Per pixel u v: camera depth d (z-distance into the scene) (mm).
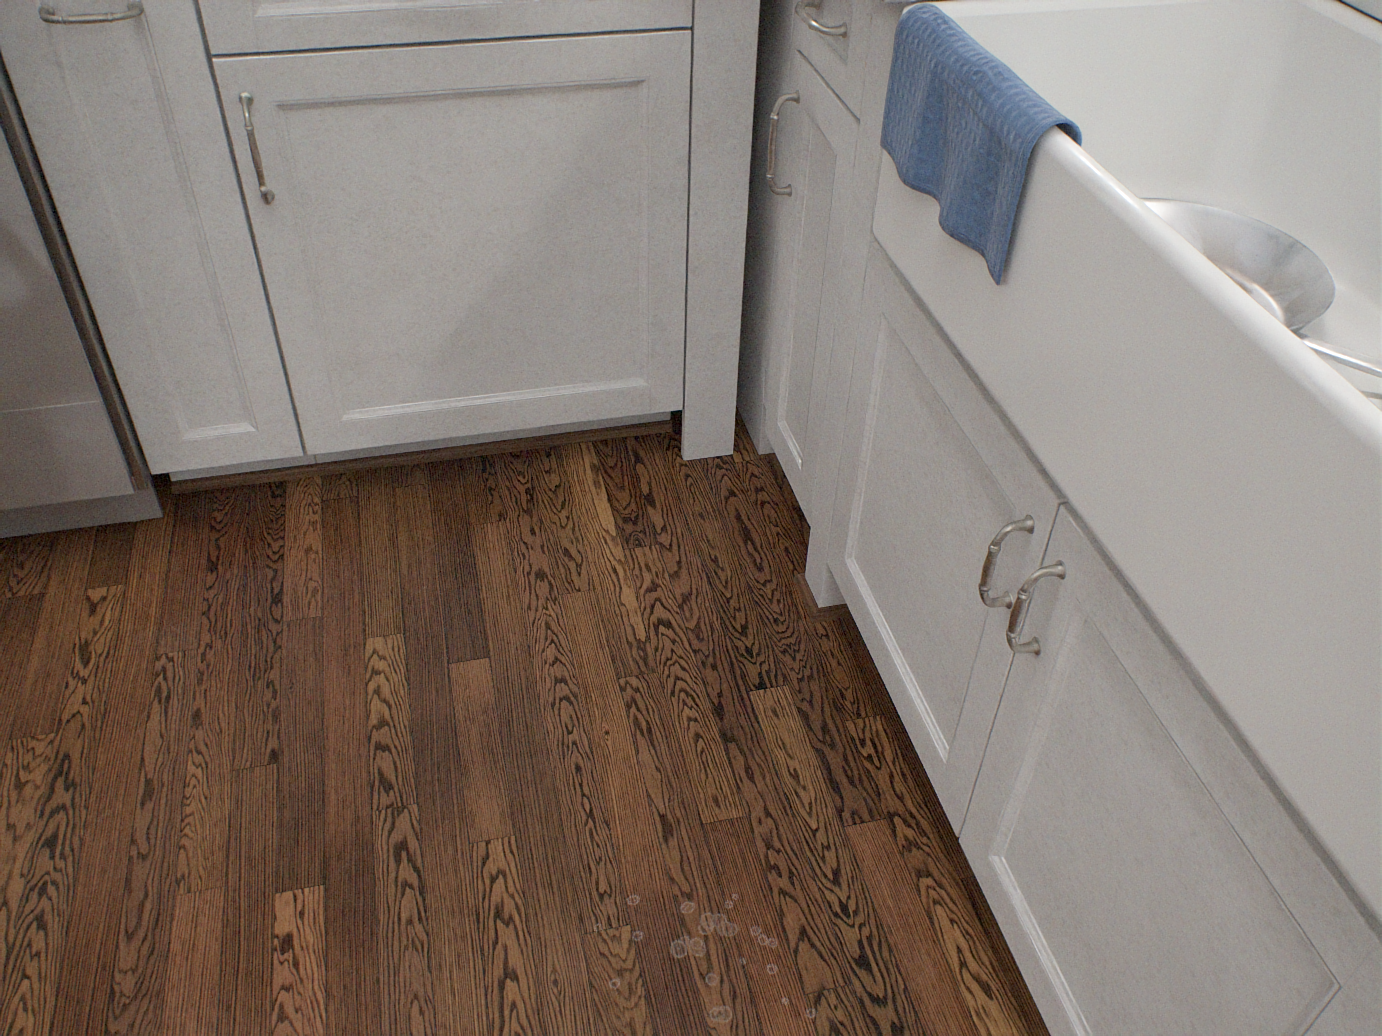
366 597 1755
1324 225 1209
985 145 985
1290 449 694
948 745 1338
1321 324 1133
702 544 1859
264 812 1469
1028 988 1318
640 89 1583
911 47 1103
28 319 1508
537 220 1674
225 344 1684
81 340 1579
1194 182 1330
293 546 1835
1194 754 857
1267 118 1268
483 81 1522
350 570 1797
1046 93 1221
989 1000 1306
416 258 1668
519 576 1796
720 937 1356
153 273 1593
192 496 1919
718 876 1415
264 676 1635
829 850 1446
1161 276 793
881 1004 1300
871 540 1495
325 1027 1267
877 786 1519
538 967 1323
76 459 1656
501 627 1715
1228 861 848
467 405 1840
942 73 1046
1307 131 1216
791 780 1523
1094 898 1051
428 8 1449
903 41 1115
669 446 2047
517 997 1297
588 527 1883
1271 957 815
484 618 1728
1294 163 1239
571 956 1334
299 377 1738
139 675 1632
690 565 1822
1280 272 1160
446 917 1367
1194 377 773
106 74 1420
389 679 1636
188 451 1776
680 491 1956
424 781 1509
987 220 1019
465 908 1376
